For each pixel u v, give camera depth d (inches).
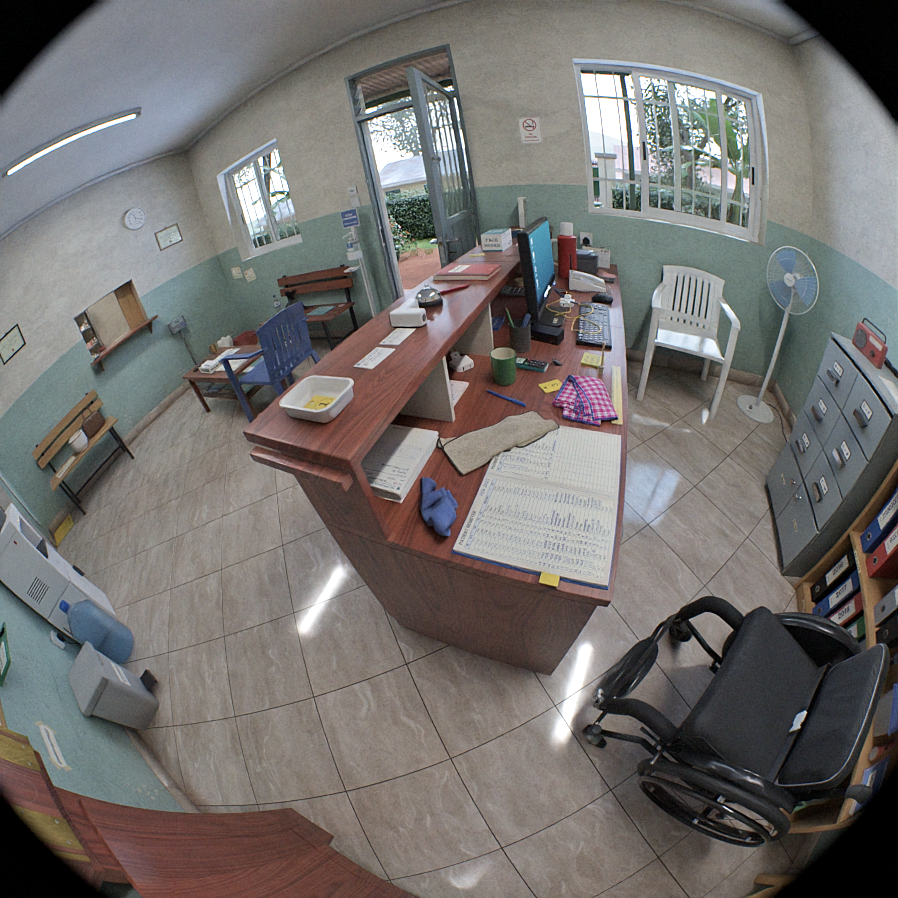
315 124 76.97
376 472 32.11
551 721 35.63
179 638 49.47
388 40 50.50
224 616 53.40
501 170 73.63
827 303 40.61
